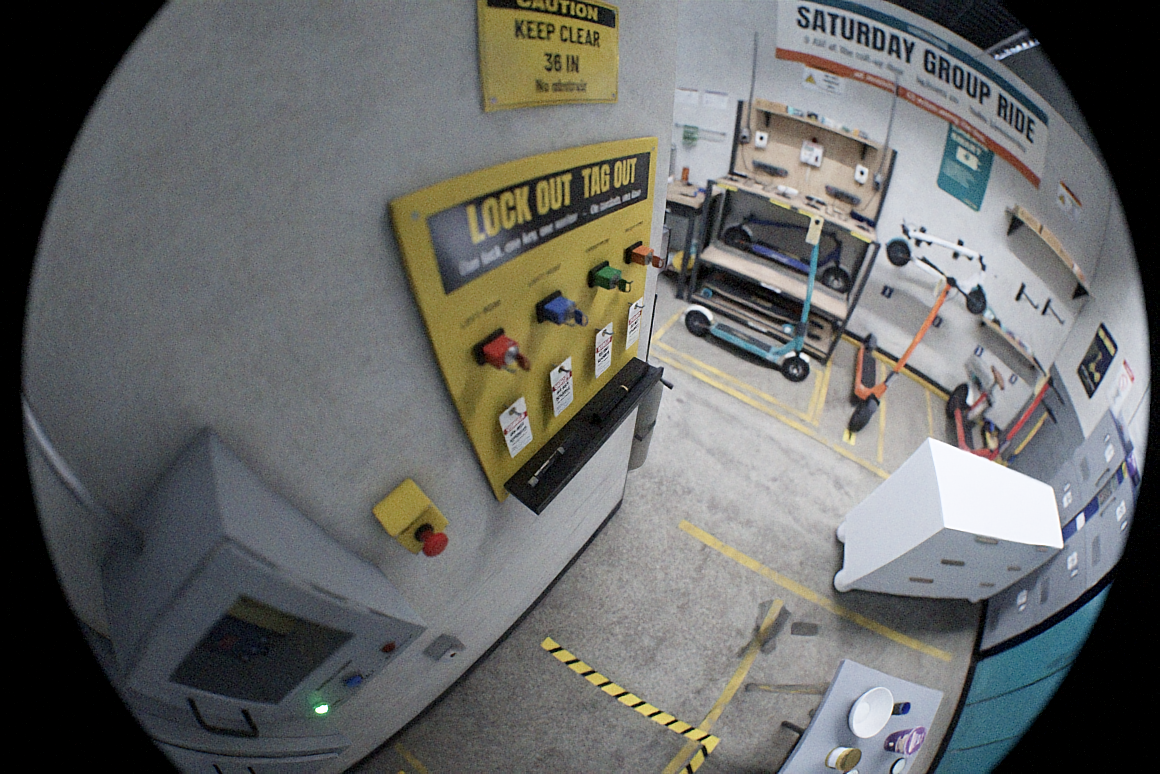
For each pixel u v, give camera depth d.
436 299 0.336
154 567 0.078
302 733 0.231
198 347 0.153
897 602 1.108
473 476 0.550
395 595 0.377
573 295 0.535
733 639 1.180
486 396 0.473
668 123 0.529
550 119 0.340
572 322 0.568
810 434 1.951
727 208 2.744
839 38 1.161
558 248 0.454
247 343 0.194
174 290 0.120
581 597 1.366
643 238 0.631
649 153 0.510
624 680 1.091
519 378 0.519
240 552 0.125
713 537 1.545
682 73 2.138
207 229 0.128
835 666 0.973
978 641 0.653
